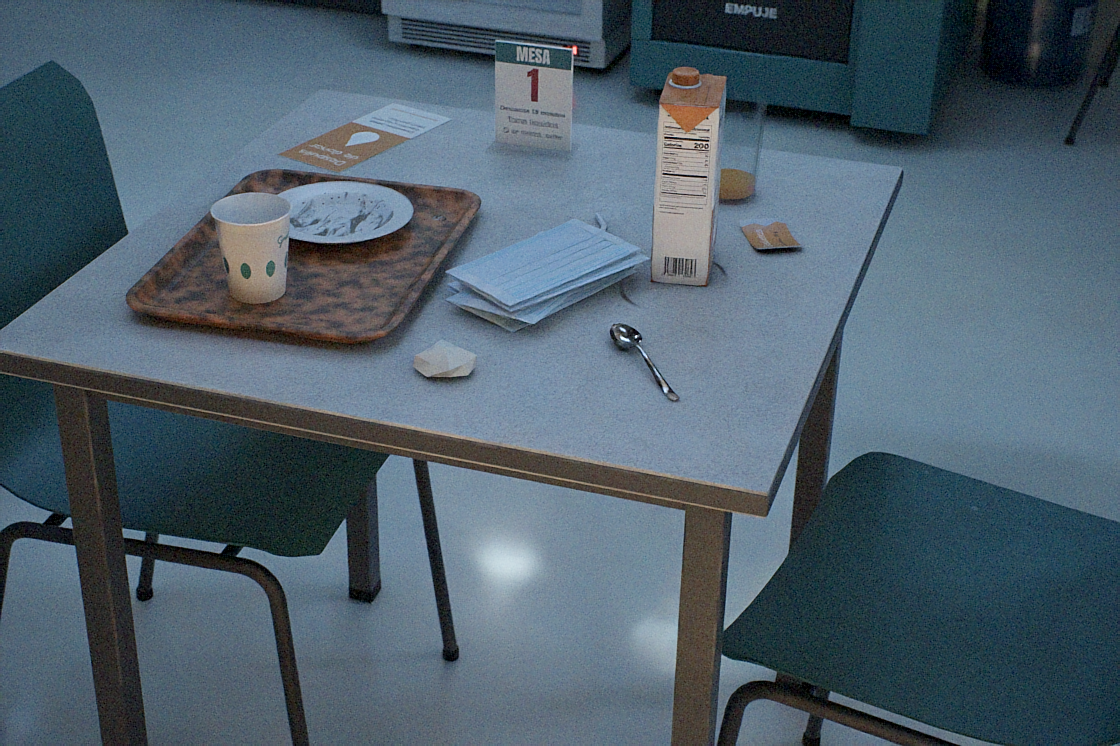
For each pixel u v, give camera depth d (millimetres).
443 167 2037
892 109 4059
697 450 1497
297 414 1554
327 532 1914
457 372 1591
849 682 1673
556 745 2272
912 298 3430
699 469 1470
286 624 1891
